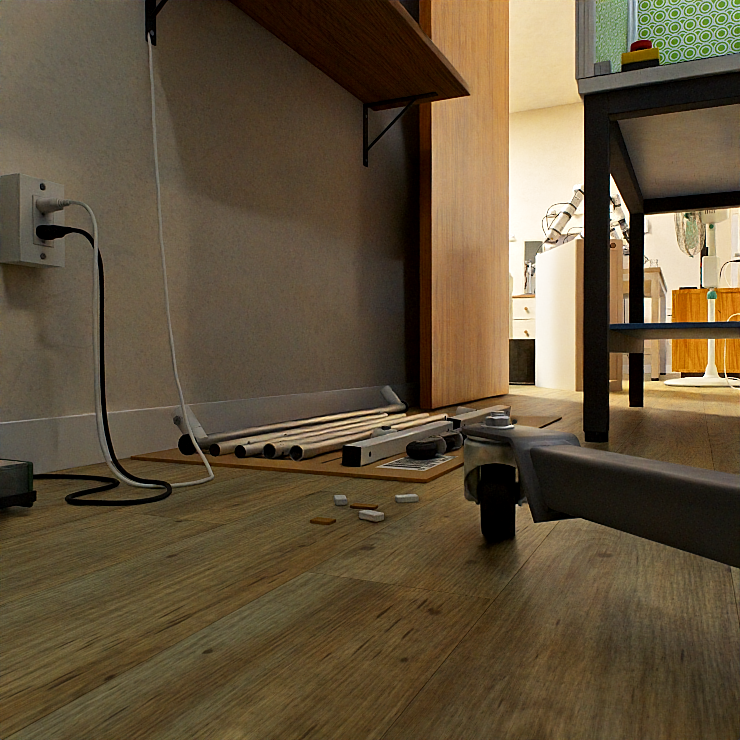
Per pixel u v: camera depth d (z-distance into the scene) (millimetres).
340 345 1888
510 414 2027
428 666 383
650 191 2177
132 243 1190
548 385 3660
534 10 5117
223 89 1417
